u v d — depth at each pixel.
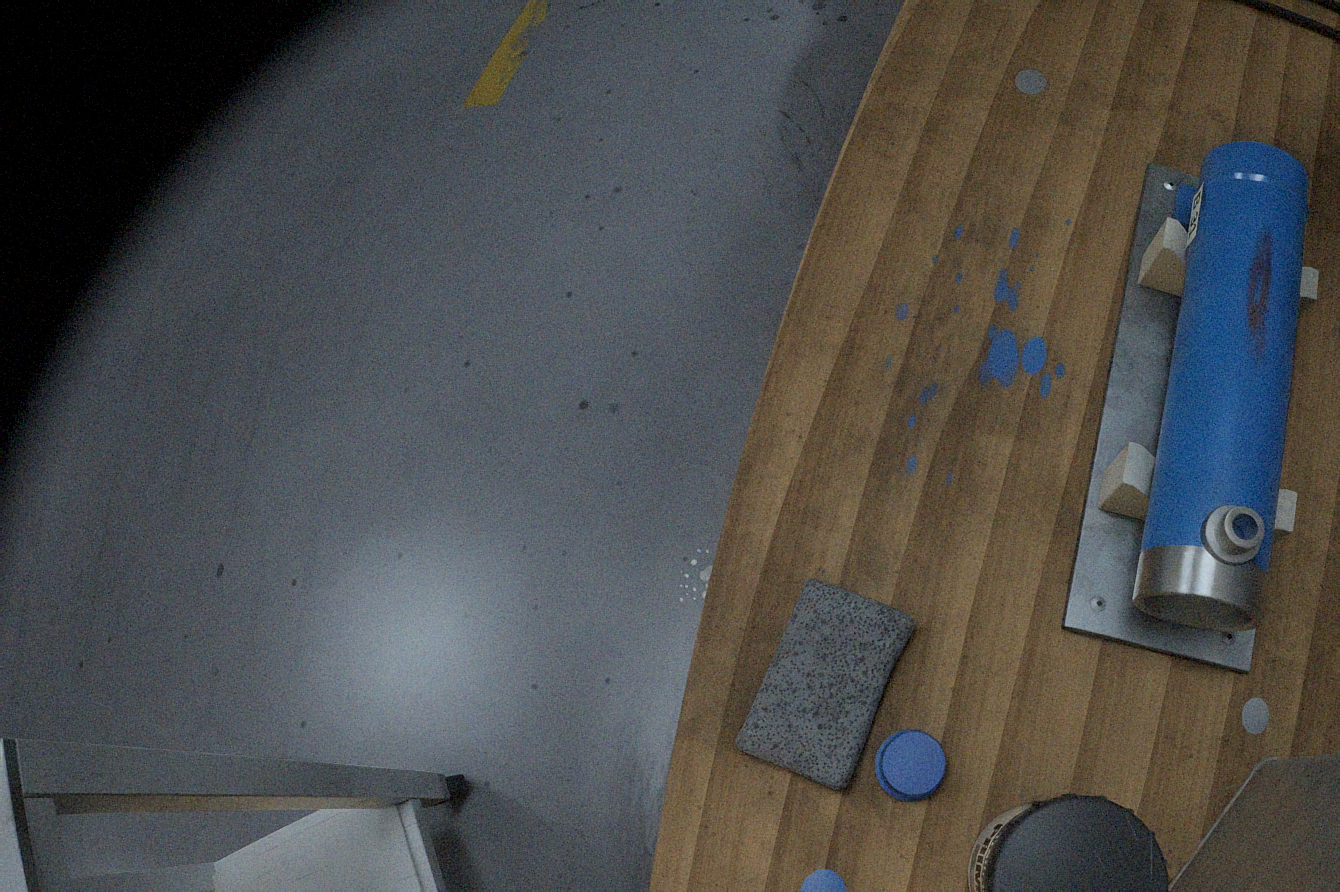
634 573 1.279
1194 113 0.488
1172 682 0.500
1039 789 0.489
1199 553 0.413
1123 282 0.485
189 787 0.562
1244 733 0.509
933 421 0.470
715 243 1.266
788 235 1.287
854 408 0.461
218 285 1.065
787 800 0.466
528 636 1.253
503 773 1.256
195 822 1.142
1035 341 0.477
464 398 1.204
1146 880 0.406
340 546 1.177
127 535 1.071
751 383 1.294
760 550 0.457
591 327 1.238
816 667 0.447
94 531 1.048
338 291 1.132
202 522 1.111
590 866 1.289
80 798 0.418
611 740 1.286
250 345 1.100
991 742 0.484
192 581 1.115
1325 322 0.509
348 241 1.124
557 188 1.201
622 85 1.203
